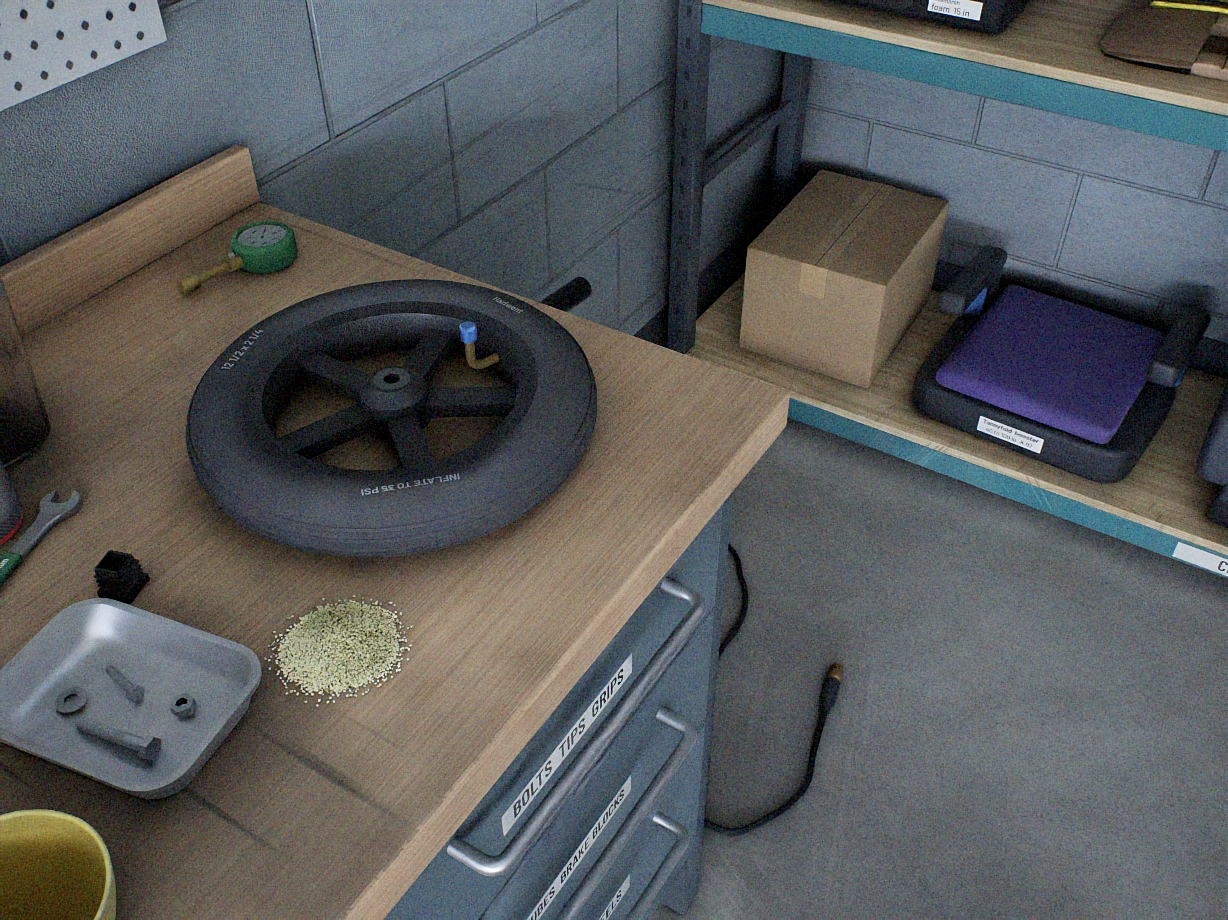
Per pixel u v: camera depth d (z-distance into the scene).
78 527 0.839
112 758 0.689
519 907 0.888
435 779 0.679
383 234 1.431
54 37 0.960
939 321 2.273
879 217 2.141
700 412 0.934
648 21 1.790
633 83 1.818
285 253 1.090
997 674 1.736
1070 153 2.070
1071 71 1.533
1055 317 2.093
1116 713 1.681
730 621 1.817
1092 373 1.967
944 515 1.993
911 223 2.124
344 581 0.798
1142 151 2.001
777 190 2.381
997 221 2.218
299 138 1.255
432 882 0.734
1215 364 2.144
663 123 1.949
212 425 0.842
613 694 0.898
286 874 0.634
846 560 1.914
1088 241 2.143
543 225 1.740
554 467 0.830
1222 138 1.479
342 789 0.674
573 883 0.981
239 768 0.685
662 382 0.964
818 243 2.073
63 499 0.861
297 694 0.724
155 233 1.099
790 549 1.934
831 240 2.080
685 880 1.388
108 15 0.995
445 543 0.799
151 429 0.922
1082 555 1.920
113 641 0.753
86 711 0.715
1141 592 1.857
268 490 0.793
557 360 0.898
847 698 1.704
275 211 1.183
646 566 0.811
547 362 0.898
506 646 0.754
